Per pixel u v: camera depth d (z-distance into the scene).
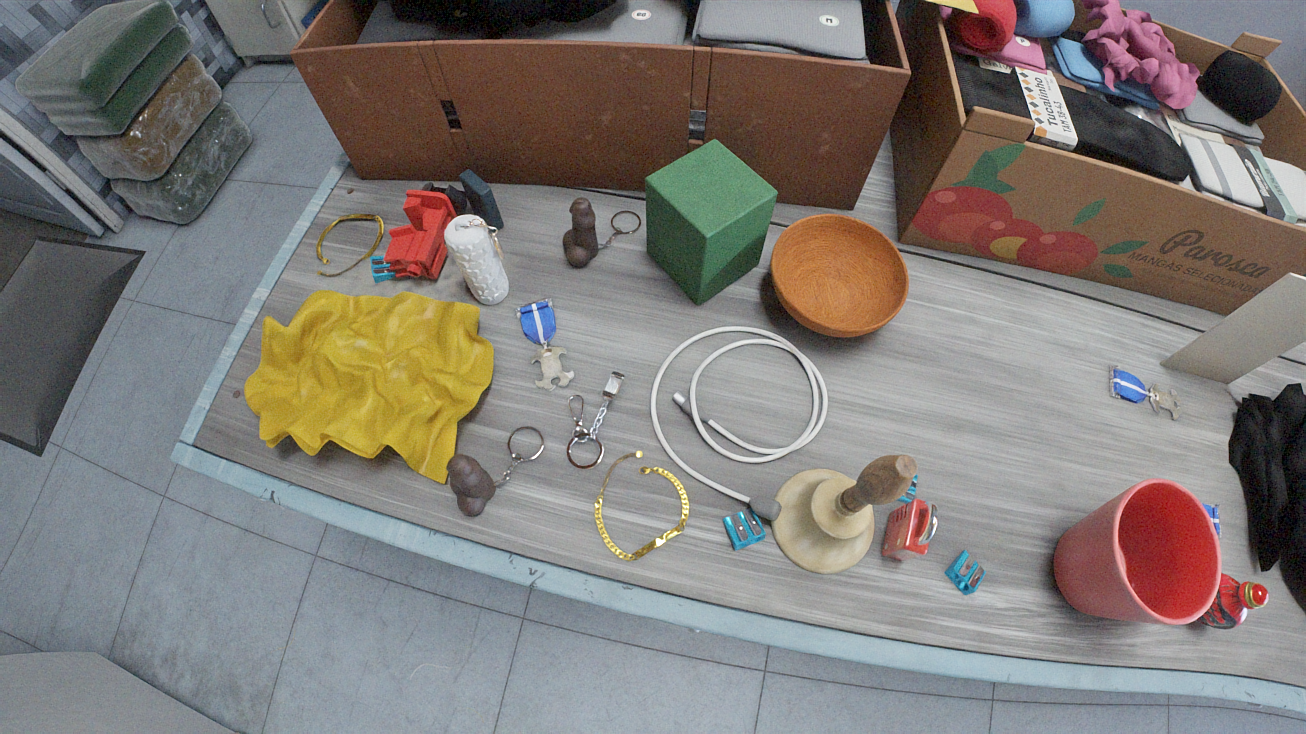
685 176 0.447
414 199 0.510
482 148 0.533
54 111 1.028
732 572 0.412
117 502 1.064
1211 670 0.356
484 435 0.460
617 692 0.938
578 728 0.910
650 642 0.975
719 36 0.432
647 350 0.493
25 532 1.018
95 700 0.662
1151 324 0.505
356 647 0.961
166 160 1.248
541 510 0.433
